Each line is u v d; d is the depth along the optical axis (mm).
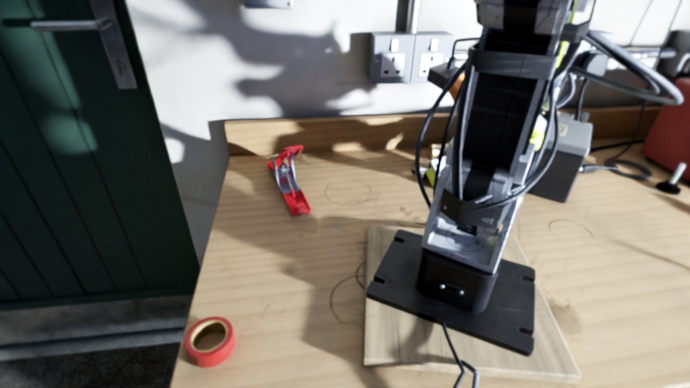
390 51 652
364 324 397
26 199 960
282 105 723
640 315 429
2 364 1190
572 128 618
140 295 1187
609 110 793
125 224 1043
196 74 670
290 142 734
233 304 432
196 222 851
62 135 880
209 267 480
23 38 758
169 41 634
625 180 683
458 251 385
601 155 765
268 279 465
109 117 871
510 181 337
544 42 283
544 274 481
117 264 1119
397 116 742
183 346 385
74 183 952
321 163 716
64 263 1090
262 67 678
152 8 603
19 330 1200
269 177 670
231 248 511
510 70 291
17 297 1139
